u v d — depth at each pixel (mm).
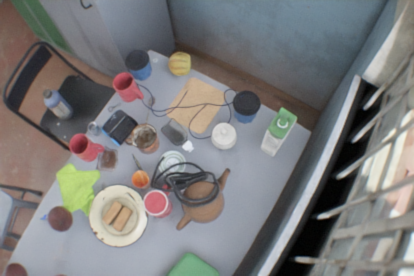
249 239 987
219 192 931
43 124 1516
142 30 1676
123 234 1010
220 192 950
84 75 1594
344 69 1392
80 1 1180
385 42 708
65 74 2164
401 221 399
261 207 1021
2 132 2037
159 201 953
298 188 1116
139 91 1115
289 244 742
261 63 1791
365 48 1067
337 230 706
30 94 2132
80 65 2181
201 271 891
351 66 1315
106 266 977
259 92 2005
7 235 1523
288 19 1335
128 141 1132
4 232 1139
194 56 2132
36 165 1925
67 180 1084
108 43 1561
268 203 1024
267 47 1622
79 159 1119
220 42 1838
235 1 1430
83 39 1715
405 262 242
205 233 1003
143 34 1708
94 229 1003
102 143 1135
